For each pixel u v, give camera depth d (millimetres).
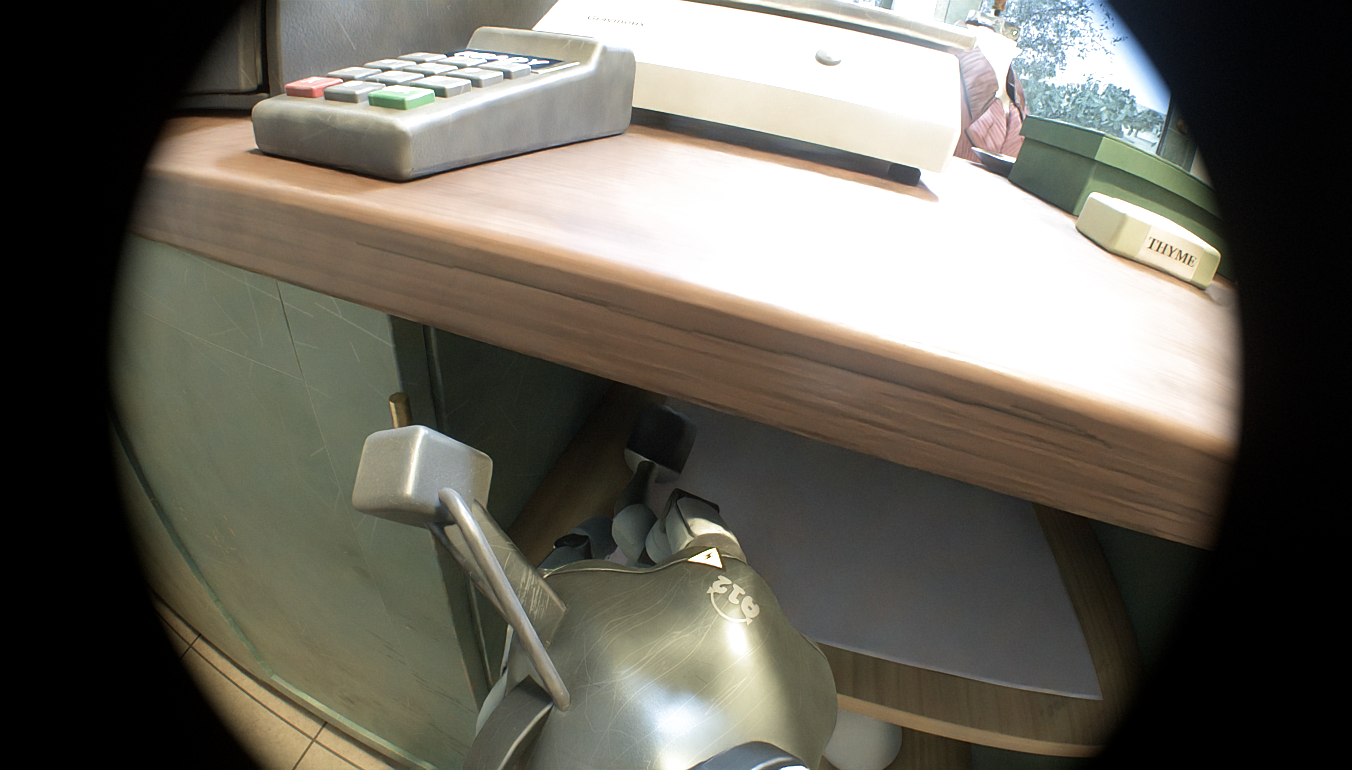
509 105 183
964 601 334
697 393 131
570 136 231
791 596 322
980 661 296
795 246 154
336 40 241
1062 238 263
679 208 170
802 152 346
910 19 318
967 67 724
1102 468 109
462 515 93
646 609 114
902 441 121
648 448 410
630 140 275
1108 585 359
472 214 135
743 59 306
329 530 298
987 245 205
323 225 137
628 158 230
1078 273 198
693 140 310
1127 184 344
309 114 149
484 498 113
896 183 302
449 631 302
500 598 93
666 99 314
